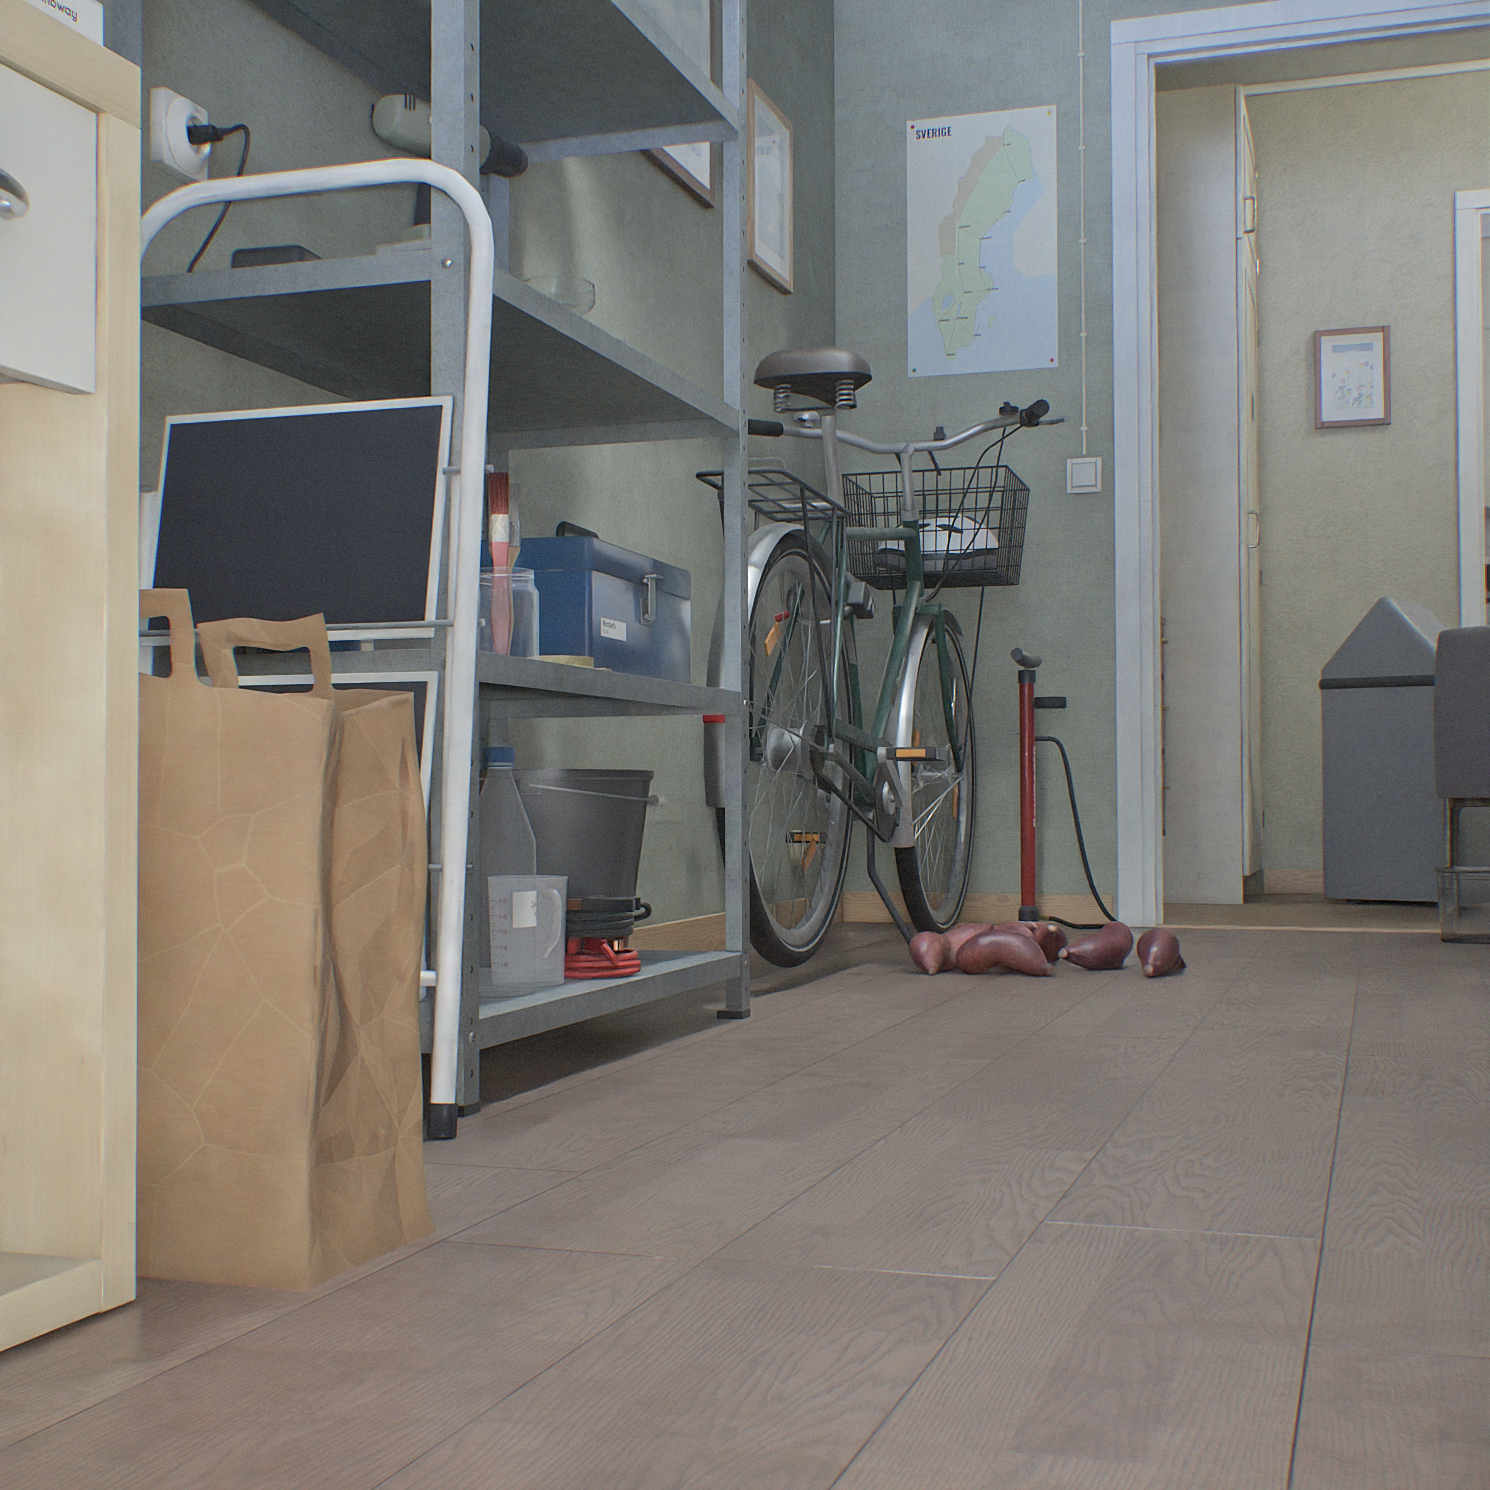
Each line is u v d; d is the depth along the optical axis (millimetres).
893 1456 920
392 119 2130
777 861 4306
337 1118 1299
